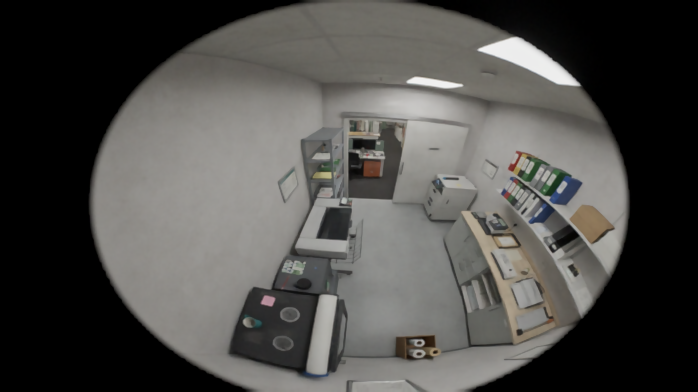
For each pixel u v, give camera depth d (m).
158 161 0.397
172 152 0.453
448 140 2.710
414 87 2.116
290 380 0.358
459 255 2.211
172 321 0.327
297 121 1.666
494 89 1.116
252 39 0.327
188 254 0.560
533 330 0.717
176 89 0.331
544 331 0.656
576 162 0.915
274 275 1.423
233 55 0.452
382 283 2.191
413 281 2.209
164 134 0.386
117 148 0.210
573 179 0.869
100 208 0.180
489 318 1.180
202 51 0.286
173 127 0.415
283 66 0.887
